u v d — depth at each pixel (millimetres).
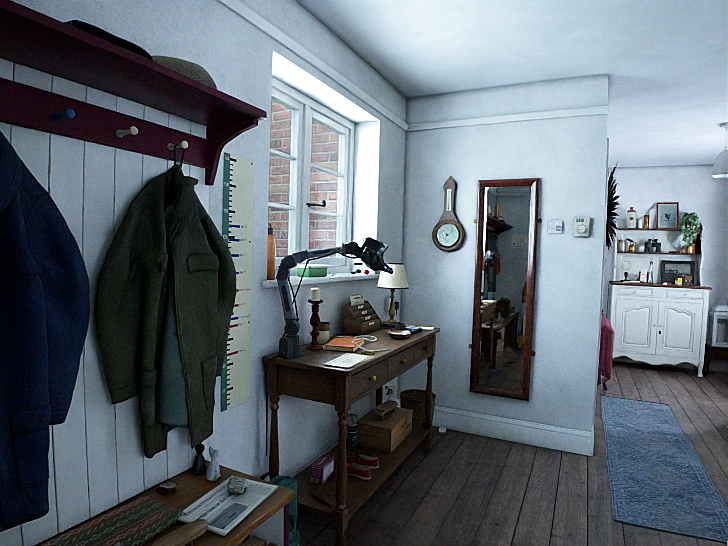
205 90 1204
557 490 2307
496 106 2954
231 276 1563
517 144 2901
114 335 1203
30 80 1020
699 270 4847
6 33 843
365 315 2554
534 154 2854
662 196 5104
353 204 2943
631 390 4141
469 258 3071
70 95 1111
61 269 1071
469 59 2545
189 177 1361
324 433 2396
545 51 2391
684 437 2990
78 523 1172
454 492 2284
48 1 1050
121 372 1222
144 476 1368
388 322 2747
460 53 2472
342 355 1911
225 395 1705
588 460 2662
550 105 2798
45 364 1000
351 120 2852
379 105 2773
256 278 1843
